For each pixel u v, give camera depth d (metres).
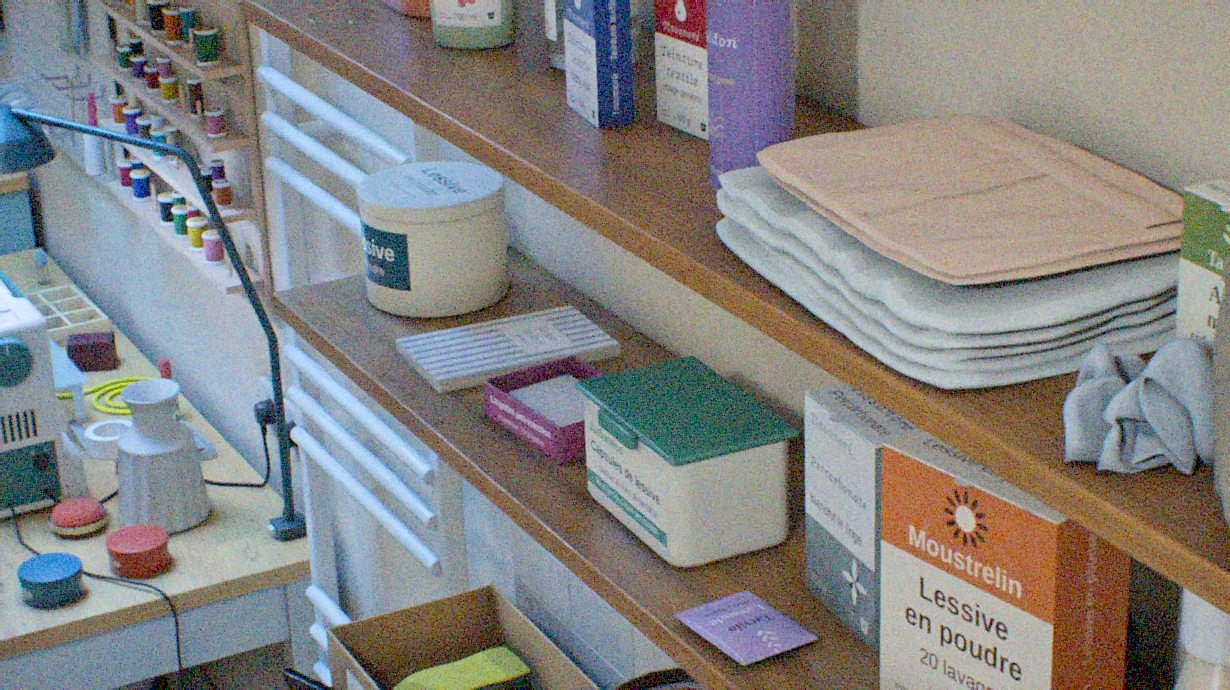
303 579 3.457
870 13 1.949
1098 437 1.374
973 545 1.637
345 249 3.182
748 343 2.250
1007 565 1.615
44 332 3.495
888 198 1.603
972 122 1.736
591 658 2.718
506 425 2.227
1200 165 1.630
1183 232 1.454
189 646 3.416
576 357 2.291
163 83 3.563
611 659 2.669
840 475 1.830
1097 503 1.338
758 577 1.947
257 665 3.995
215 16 3.462
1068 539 1.577
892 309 1.504
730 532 1.965
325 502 3.310
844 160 1.675
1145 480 1.354
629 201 1.827
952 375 1.475
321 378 3.114
